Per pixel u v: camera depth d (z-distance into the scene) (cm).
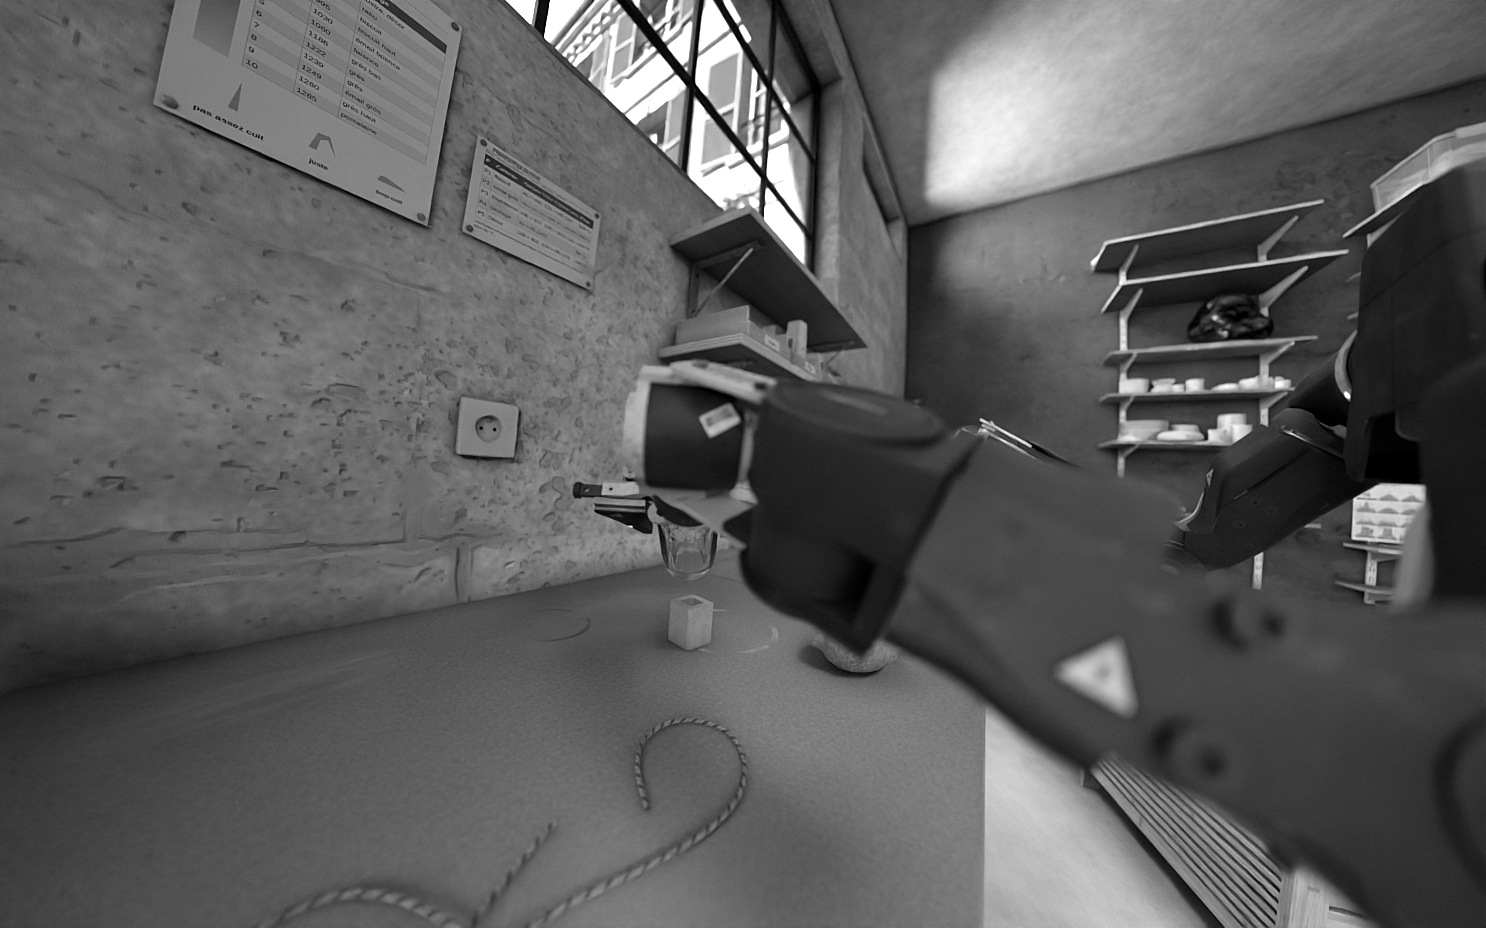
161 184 27.2
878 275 220.3
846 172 171.0
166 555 28.7
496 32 47.4
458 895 15.2
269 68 31.1
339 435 38.3
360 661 32.4
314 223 35.4
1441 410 8.3
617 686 33.8
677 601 44.5
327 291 36.6
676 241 76.5
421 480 45.0
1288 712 5.0
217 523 31.0
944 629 8.3
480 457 51.0
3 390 22.3
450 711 27.5
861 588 13.5
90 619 25.4
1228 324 171.7
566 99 56.9
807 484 11.4
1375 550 143.3
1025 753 133.0
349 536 39.2
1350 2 123.8
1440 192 14.2
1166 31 142.7
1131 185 213.9
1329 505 25.4
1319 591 162.2
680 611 43.2
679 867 17.7
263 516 33.5
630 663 38.3
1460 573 7.4
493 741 25.1
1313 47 139.2
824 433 10.7
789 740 28.1
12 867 13.3
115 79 24.9
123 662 26.6
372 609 41.0
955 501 8.7
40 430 23.5
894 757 26.5
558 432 60.6
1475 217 13.2
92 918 12.3
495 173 49.0
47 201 23.1
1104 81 166.4
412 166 41.2
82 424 25.0
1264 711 5.1
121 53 25.0
